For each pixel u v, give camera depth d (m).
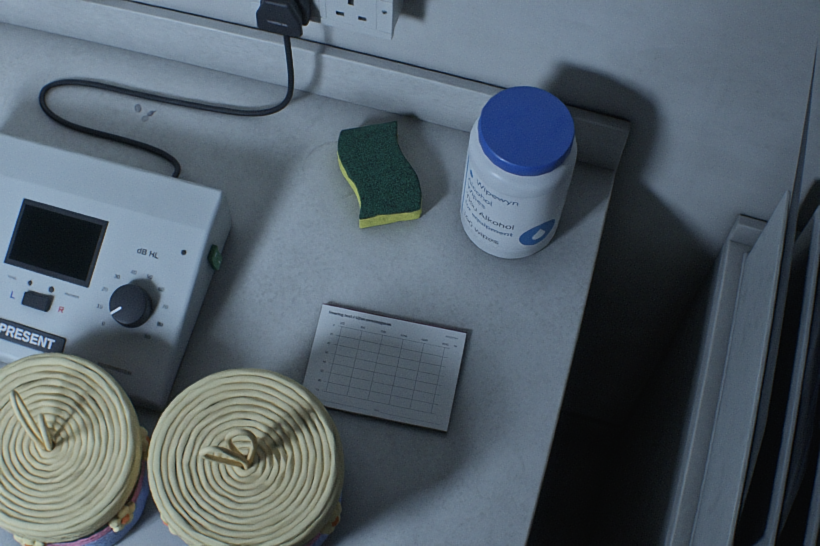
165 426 1.056
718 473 1.187
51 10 1.329
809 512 1.090
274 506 1.036
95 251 1.185
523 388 1.207
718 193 1.327
